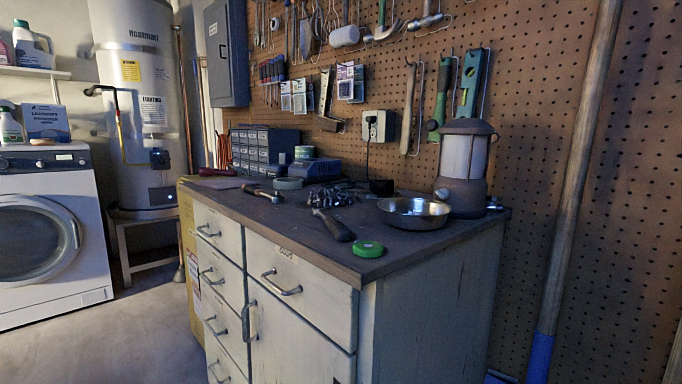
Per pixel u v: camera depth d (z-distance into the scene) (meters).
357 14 1.061
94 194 1.766
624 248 0.625
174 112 2.186
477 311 0.766
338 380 0.535
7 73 1.958
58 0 2.085
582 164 0.595
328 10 1.164
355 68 1.077
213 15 1.687
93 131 2.314
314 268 0.544
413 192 0.959
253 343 0.803
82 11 2.169
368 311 0.482
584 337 0.696
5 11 1.944
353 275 0.427
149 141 2.082
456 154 0.665
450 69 0.812
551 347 0.677
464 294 0.693
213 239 0.931
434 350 0.639
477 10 0.771
